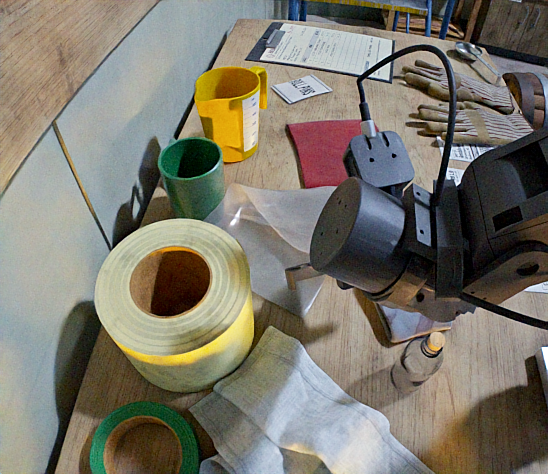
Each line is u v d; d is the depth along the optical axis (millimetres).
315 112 704
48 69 312
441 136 644
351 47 865
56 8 301
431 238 217
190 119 693
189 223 410
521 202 180
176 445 373
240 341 385
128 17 439
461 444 367
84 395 400
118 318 344
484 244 191
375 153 306
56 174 381
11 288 325
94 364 423
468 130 653
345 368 424
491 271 197
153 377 381
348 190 241
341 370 423
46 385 386
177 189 477
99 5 369
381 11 2991
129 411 371
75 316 447
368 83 772
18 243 331
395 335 431
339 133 658
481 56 891
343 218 232
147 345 329
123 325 340
